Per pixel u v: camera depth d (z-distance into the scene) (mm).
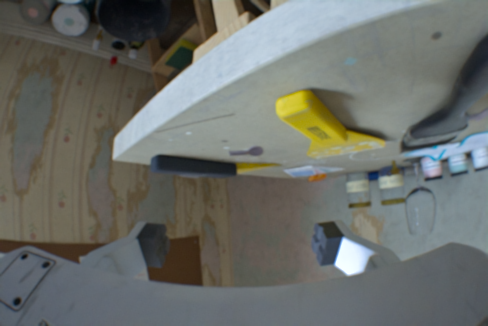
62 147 614
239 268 1021
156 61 924
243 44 102
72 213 607
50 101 578
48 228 514
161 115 158
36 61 512
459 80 70
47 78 562
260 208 985
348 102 129
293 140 221
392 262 61
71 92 655
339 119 161
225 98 123
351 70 92
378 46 71
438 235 458
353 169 520
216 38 158
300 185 860
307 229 808
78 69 678
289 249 848
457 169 344
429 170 393
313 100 110
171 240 923
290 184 894
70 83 650
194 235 1034
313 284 50
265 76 101
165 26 615
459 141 240
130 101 881
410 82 95
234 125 170
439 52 63
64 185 602
